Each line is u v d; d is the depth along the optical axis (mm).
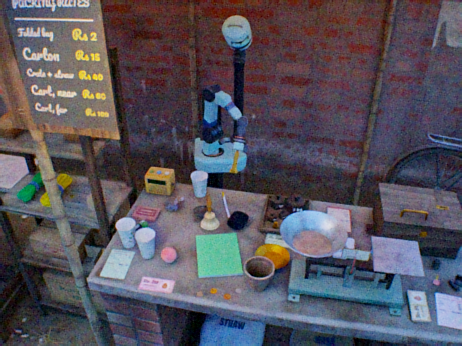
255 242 1725
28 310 2393
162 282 1541
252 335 2050
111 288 1538
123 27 2820
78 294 2184
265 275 1532
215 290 1509
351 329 1369
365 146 2838
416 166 2905
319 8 2468
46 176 1270
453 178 2632
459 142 2727
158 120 3183
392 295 1425
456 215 1597
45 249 2076
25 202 1913
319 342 1968
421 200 1683
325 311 1424
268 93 2864
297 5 2487
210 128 2038
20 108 1130
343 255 1374
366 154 2868
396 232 1604
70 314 2381
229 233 1772
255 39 2668
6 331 2197
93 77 1021
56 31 971
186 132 3187
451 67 2467
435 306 1422
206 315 2205
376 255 1378
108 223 1790
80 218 1819
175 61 2879
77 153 1598
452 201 1674
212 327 2071
